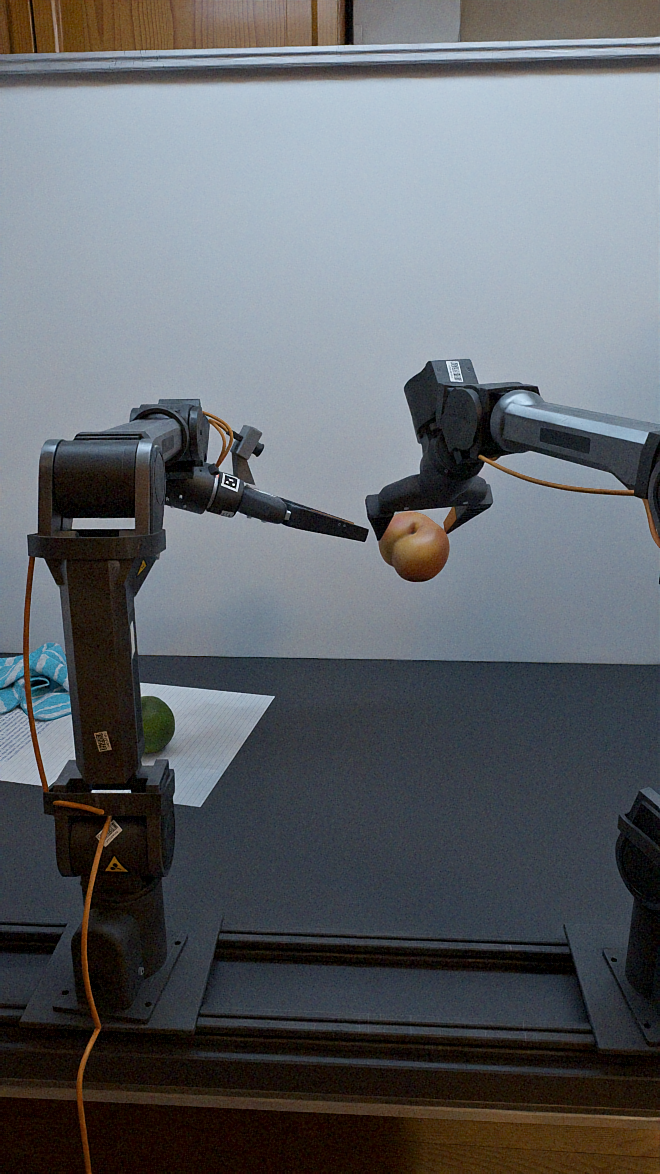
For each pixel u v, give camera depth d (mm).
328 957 786
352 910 853
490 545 1350
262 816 1005
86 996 700
